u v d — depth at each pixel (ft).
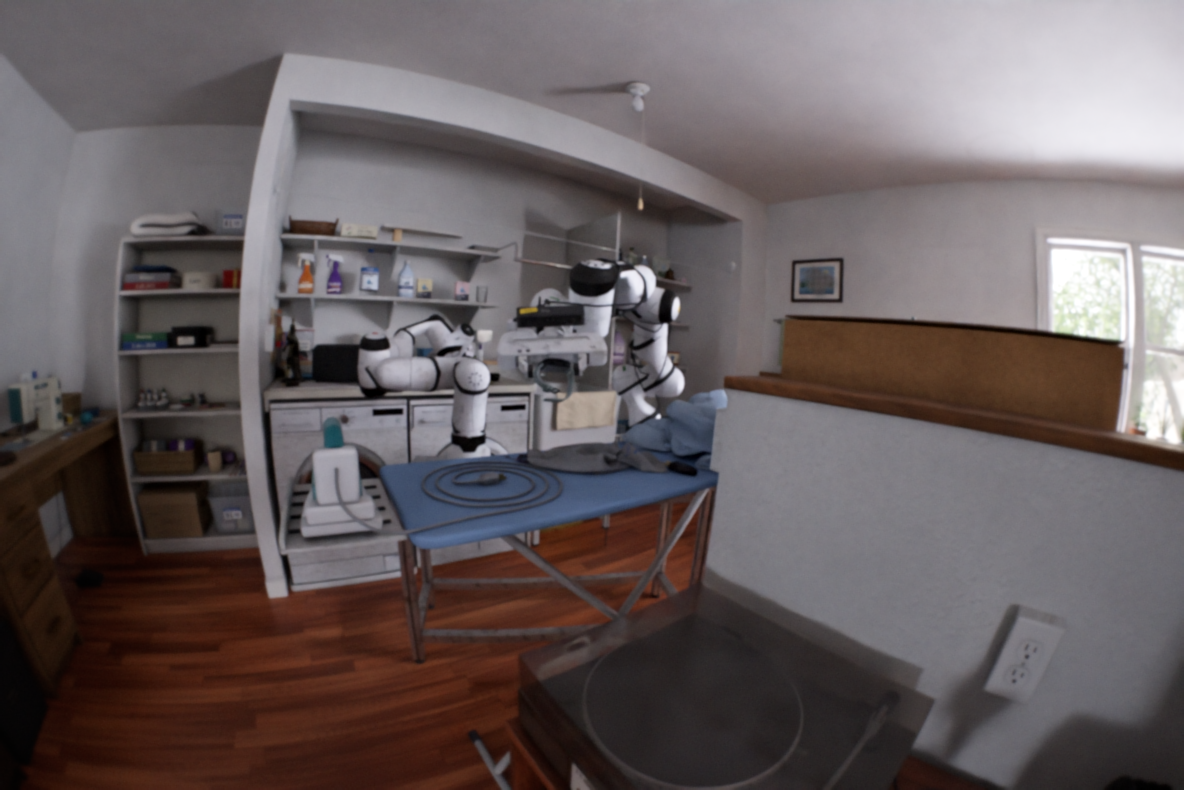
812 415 1.910
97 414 4.095
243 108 4.822
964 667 1.165
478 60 4.762
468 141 7.465
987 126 3.927
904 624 1.448
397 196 7.425
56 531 3.486
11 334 2.514
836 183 7.799
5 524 1.400
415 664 4.151
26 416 2.331
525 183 8.944
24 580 1.503
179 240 4.575
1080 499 0.869
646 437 3.580
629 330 11.230
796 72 4.388
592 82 5.374
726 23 3.707
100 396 4.503
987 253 5.752
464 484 2.425
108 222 4.138
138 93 3.201
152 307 4.995
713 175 8.609
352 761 2.624
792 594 1.966
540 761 1.443
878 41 3.257
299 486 2.179
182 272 5.259
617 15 3.812
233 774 1.963
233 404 5.967
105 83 2.533
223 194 5.472
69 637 2.001
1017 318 5.389
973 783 0.890
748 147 6.983
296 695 3.201
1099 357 0.997
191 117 4.508
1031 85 2.604
